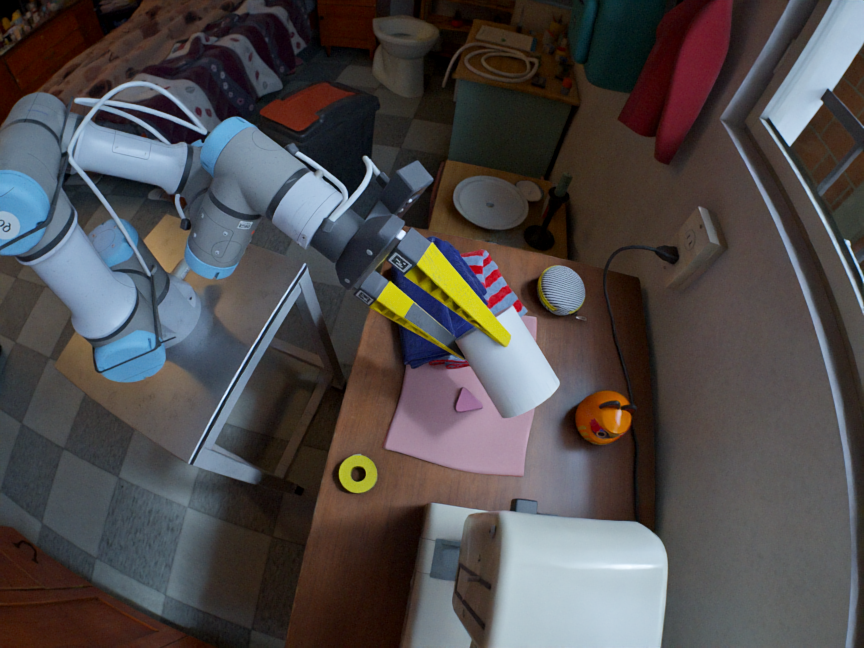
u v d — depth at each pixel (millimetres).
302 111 1178
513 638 155
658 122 557
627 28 586
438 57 2486
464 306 343
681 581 373
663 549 186
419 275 342
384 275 588
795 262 324
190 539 935
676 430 485
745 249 404
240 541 962
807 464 256
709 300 468
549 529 195
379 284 405
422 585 326
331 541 400
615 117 914
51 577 610
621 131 865
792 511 256
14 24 1310
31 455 924
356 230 338
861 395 243
